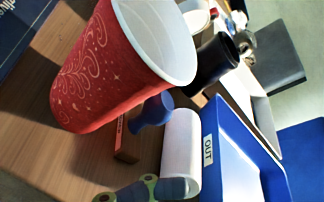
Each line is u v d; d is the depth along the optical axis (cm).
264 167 47.1
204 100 41.5
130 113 23.8
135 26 19.2
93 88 15.4
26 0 19.5
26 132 17.1
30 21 19.0
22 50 17.6
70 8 25.3
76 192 18.1
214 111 34.3
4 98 16.8
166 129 27.1
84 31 15.5
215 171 28.8
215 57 32.7
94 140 21.2
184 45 18.3
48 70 20.4
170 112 20.5
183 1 36.8
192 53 17.7
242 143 43.2
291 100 201.8
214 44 32.7
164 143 26.1
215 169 28.9
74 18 25.2
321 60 175.9
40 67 19.9
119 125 23.0
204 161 30.9
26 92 18.2
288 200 44.3
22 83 18.2
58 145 18.5
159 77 13.3
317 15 156.8
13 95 17.4
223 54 32.0
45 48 21.0
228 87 52.0
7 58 16.5
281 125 220.8
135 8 18.3
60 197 17.1
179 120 26.5
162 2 18.3
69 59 16.7
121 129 22.4
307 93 195.3
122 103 16.1
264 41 130.9
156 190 17.0
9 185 16.4
